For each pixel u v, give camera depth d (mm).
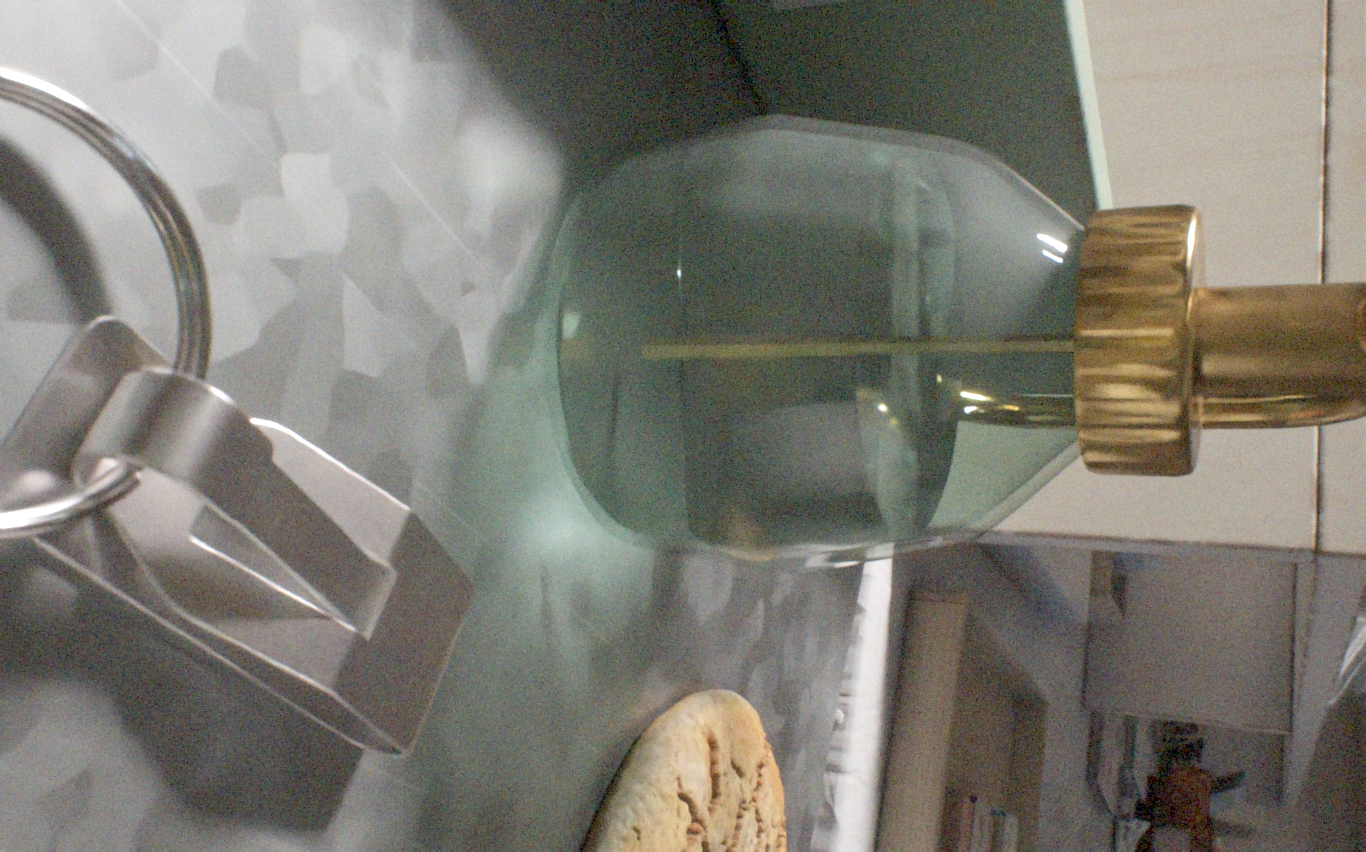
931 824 530
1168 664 1073
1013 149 240
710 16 228
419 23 152
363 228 144
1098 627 1109
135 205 116
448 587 143
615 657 202
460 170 161
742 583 249
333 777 142
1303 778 1388
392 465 150
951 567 650
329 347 139
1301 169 522
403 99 150
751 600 253
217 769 126
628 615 205
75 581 111
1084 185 244
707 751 213
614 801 196
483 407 167
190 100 121
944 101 233
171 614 119
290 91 133
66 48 109
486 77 165
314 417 138
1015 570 755
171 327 120
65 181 109
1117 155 561
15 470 104
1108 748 1179
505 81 169
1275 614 1048
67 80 109
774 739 267
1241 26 555
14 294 105
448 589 143
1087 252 156
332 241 139
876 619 530
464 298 162
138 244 116
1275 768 1971
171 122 119
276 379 132
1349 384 152
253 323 129
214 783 126
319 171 137
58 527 101
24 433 105
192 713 123
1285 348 152
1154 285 150
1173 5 573
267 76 130
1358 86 522
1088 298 153
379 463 148
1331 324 150
